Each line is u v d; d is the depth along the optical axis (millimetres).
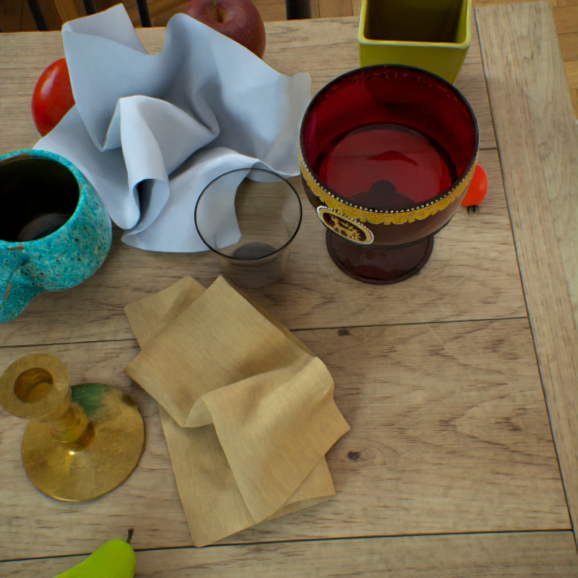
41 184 669
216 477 596
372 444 607
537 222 684
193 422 601
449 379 627
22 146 737
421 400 621
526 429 608
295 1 992
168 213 673
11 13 1818
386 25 743
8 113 753
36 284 628
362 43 658
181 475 598
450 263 671
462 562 570
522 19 778
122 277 676
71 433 567
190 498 589
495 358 633
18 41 789
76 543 585
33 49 784
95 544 584
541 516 581
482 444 604
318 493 578
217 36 656
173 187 674
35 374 524
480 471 596
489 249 675
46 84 705
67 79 705
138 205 644
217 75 699
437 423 612
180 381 619
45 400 505
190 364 626
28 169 646
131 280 675
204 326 622
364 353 639
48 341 654
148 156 619
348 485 595
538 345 636
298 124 698
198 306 618
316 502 589
